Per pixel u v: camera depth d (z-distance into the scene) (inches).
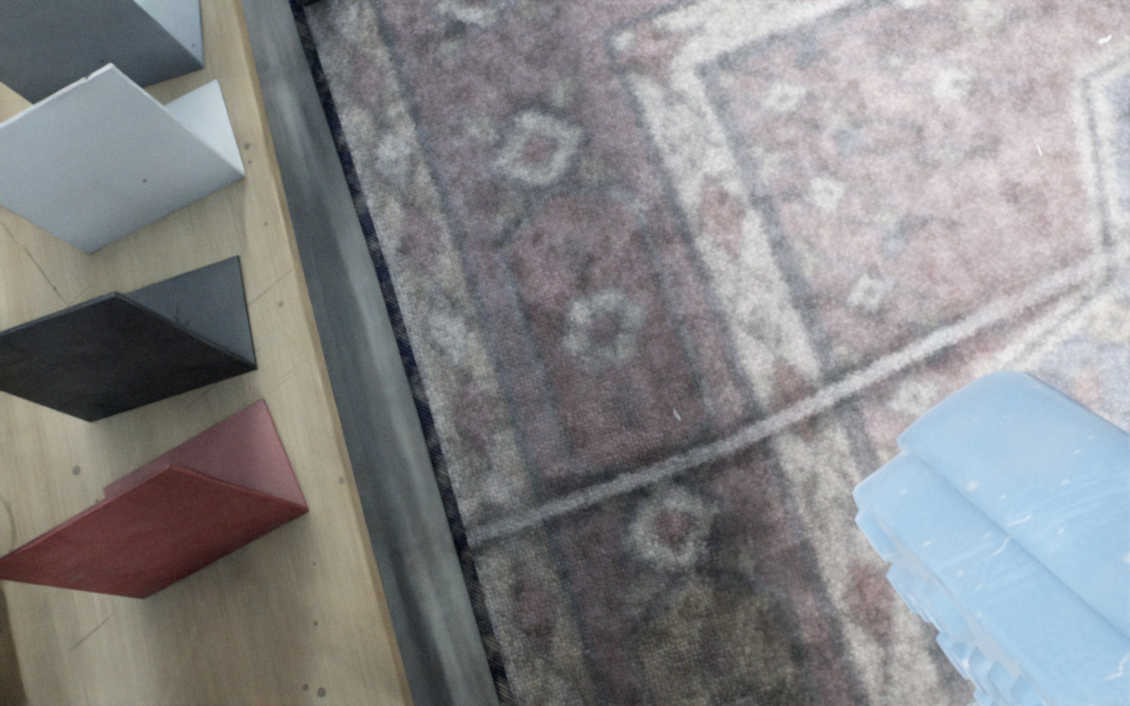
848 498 35.05
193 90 33.63
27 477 32.07
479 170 39.77
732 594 35.14
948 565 2.07
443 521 37.58
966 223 36.08
